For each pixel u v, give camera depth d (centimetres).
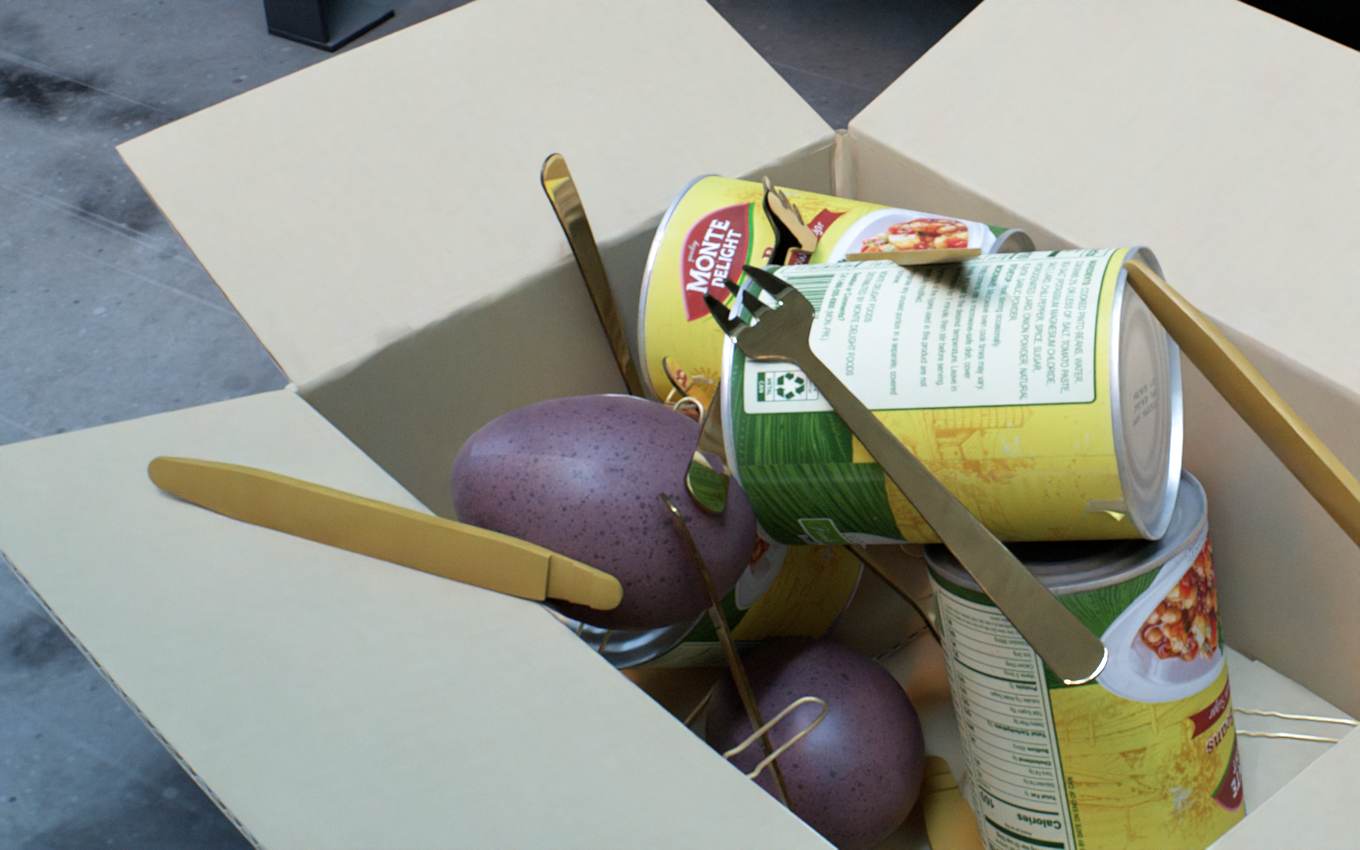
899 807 61.3
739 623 62.6
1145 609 57.3
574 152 71.3
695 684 69.0
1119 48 74.2
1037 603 52.2
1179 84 72.4
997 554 53.0
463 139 70.4
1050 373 54.6
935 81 75.2
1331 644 67.7
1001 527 56.8
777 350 56.4
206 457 57.6
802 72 103.2
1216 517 69.2
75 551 52.1
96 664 48.5
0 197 93.5
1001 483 55.5
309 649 50.8
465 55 72.7
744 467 56.8
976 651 58.3
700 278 66.8
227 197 66.3
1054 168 71.2
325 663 50.5
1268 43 72.7
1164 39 74.0
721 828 48.3
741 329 56.9
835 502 56.9
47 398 81.5
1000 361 55.0
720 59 75.7
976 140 72.9
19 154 96.6
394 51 72.0
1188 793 59.7
